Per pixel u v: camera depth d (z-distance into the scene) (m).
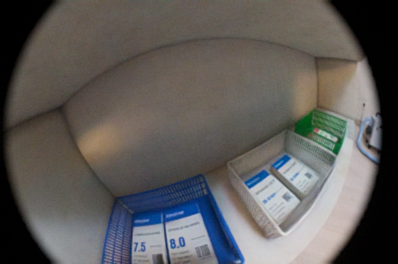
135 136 0.369
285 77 0.426
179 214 0.319
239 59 0.349
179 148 0.427
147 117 0.357
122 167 0.399
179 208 0.343
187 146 0.432
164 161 0.433
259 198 0.263
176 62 0.313
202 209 0.330
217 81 0.366
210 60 0.332
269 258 0.104
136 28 0.130
